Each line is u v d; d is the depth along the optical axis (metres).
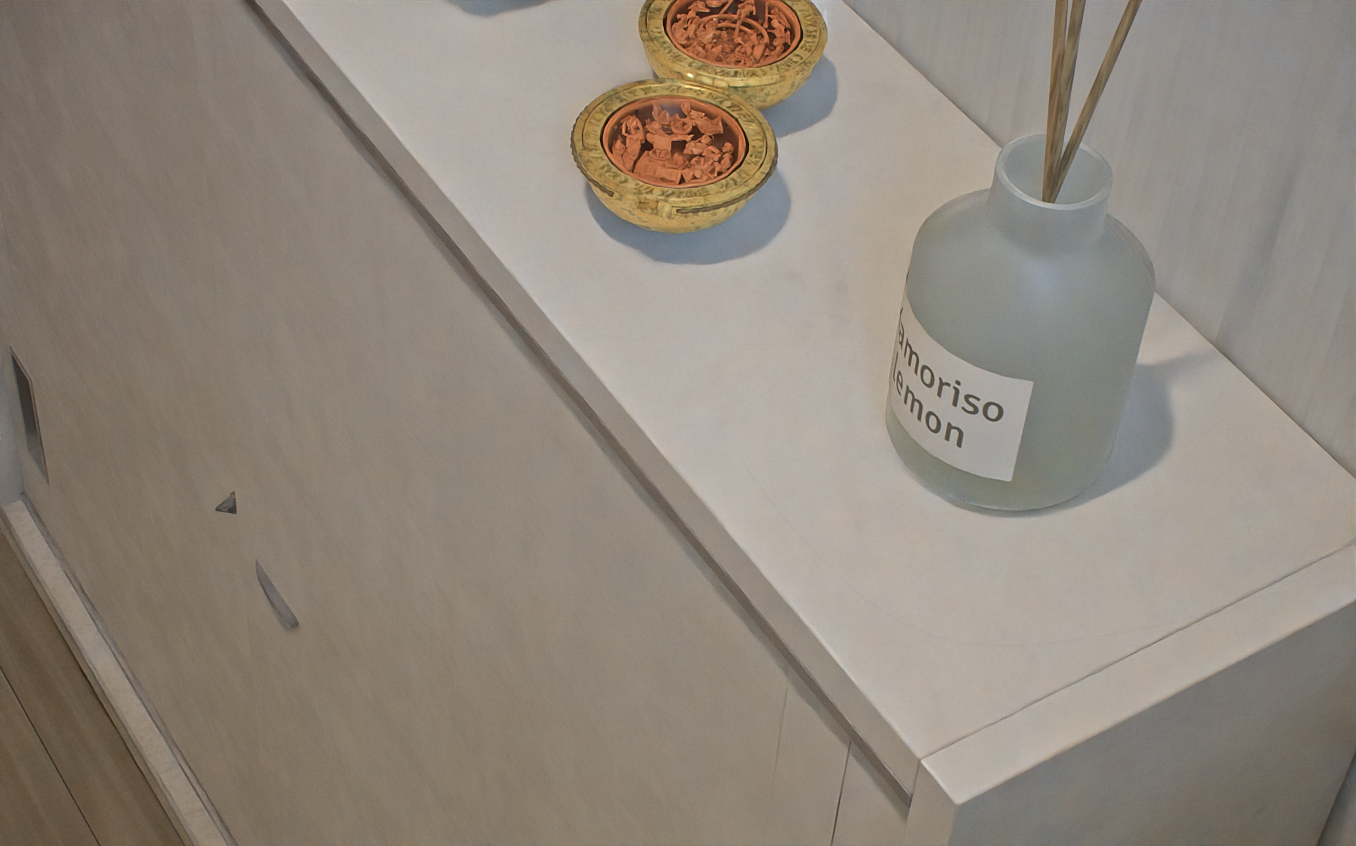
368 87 0.744
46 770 1.524
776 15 0.742
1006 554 0.629
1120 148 0.695
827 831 0.650
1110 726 0.593
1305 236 0.641
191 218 1.013
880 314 0.688
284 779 1.143
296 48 0.776
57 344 1.310
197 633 1.265
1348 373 0.645
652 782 0.745
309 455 0.929
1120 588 0.623
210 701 1.294
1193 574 0.628
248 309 0.931
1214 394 0.674
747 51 0.730
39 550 1.510
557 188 0.717
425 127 0.732
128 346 1.179
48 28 1.103
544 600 0.769
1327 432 0.661
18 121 1.212
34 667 1.579
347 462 0.892
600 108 0.704
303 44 0.770
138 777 1.525
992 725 0.591
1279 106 0.632
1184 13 0.651
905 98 0.756
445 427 0.791
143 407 1.195
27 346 1.378
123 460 1.271
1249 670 0.617
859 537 0.630
